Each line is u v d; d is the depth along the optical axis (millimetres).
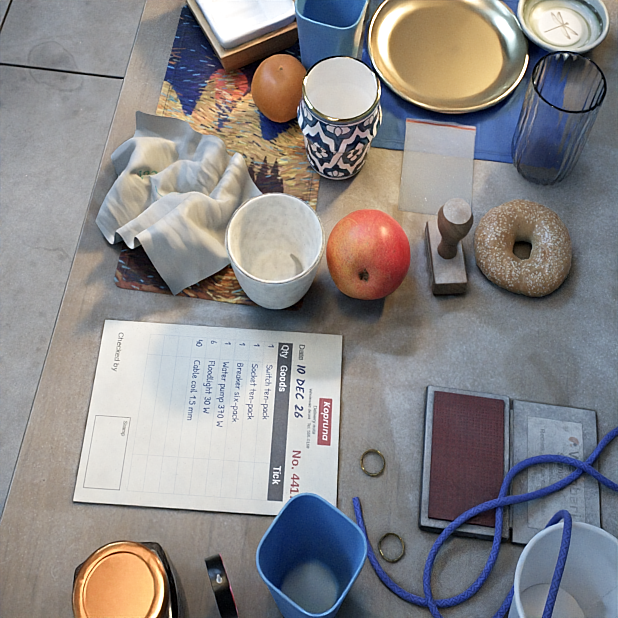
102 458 694
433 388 716
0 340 1716
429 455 689
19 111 1984
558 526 579
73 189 1886
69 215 1854
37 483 687
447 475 678
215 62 892
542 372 736
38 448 700
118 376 727
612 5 938
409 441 706
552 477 688
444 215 717
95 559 556
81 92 2013
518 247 793
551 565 624
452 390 715
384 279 714
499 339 750
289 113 822
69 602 645
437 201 816
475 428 697
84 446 699
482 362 739
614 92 881
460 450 688
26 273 1787
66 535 668
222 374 729
